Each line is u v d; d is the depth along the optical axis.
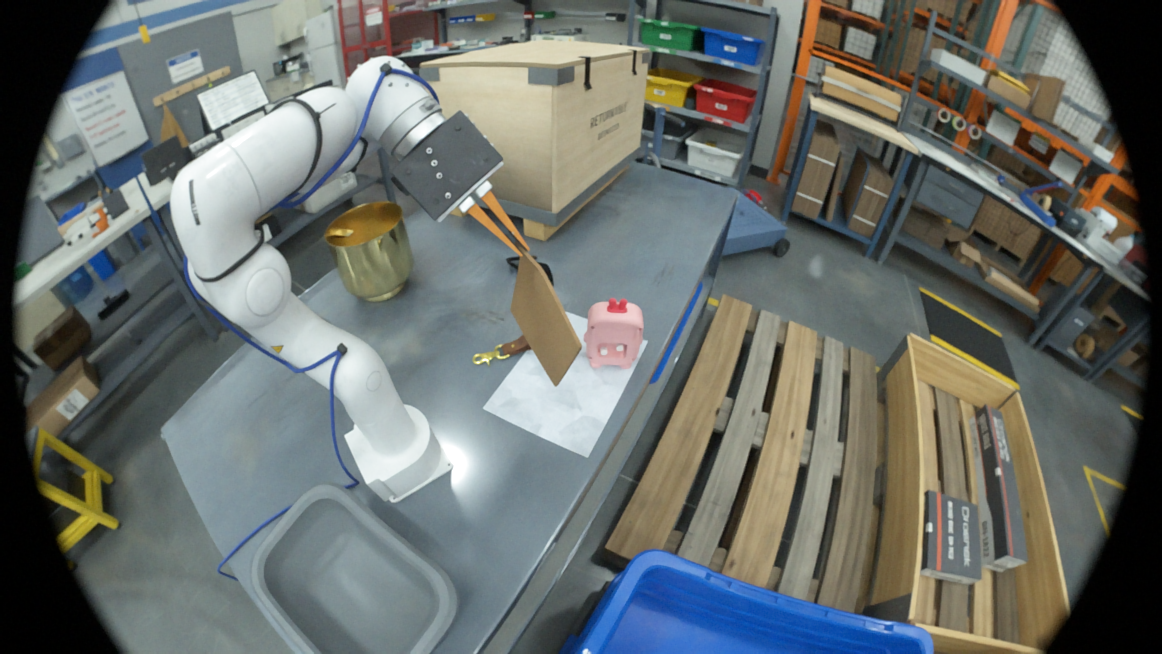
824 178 2.130
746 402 1.294
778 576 0.871
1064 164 1.295
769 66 2.378
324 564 0.451
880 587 0.742
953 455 1.062
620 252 1.065
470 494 0.582
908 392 1.125
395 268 0.835
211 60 2.150
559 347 0.510
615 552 0.934
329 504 0.472
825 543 1.011
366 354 0.432
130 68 1.454
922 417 1.210
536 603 0.780
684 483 1.084
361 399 0.431
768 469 1.107
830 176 2.097
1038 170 1.473
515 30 3.209
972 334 1.789
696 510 1.021
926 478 1.012
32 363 0.925
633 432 1.147
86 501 0.638
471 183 0.398
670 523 0.994
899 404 1.165
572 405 0.717
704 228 1.185
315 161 0.272
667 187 1.382
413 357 0.779
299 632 0.305
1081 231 1.239
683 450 1.164
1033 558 0.602
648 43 2.323
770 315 1.620
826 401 1.291
